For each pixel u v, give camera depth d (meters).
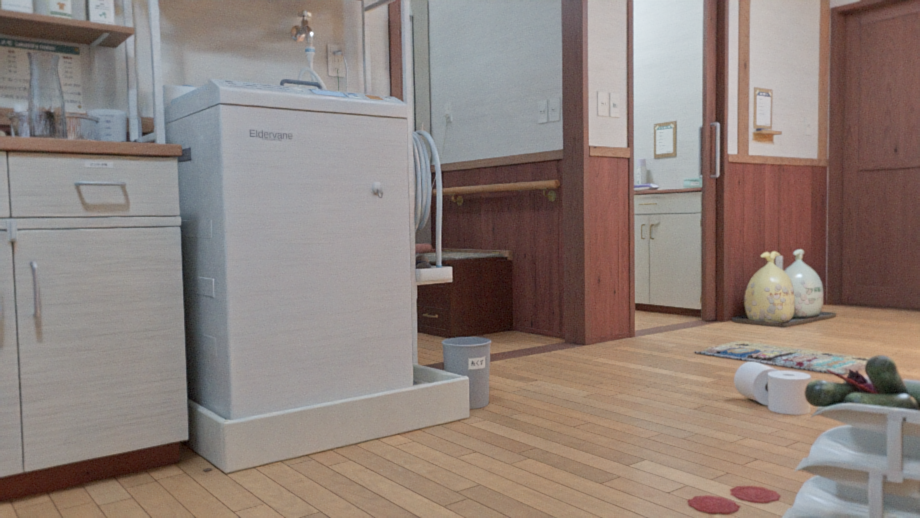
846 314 4.629
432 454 2.040
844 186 5.088
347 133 2.120
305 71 2.601
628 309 3.889
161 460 1.992
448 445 2.117
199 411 2.058
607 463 1.940
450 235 4.652
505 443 2.125
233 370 1.942
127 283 1.870
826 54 5.005
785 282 4.249
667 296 4.750
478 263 4.048
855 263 5.056
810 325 4.213
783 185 4.754
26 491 1.807
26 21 2.045
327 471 1.922
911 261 4.795
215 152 1.942
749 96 4.504
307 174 2.050
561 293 3.900
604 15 3.713
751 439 2.127
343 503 1.703
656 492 1.734
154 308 1.910
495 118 4.263
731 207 4.419
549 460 1.971
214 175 1.957
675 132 4.910
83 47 2.307
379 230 2.195
